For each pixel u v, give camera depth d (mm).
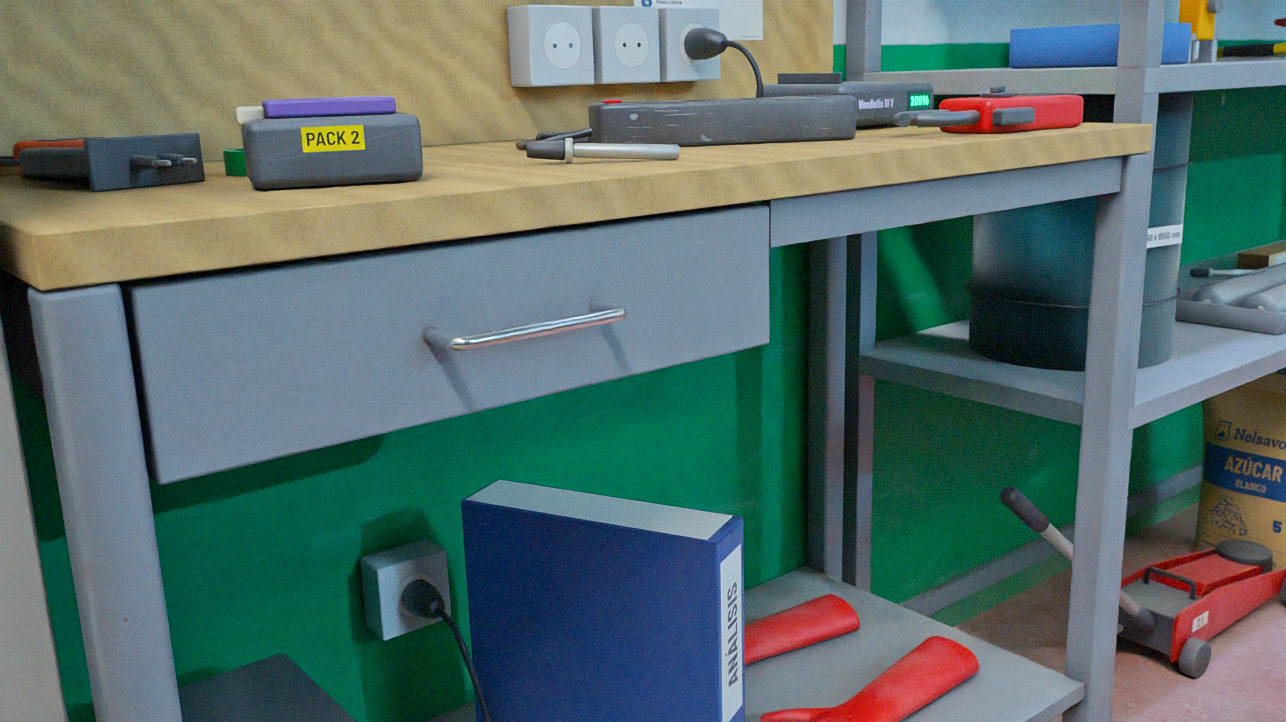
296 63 1108
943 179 1043
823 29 1549
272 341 668
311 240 667
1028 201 1134
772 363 1624
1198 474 2506
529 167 895
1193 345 1673
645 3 1356
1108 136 1187
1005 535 2087
